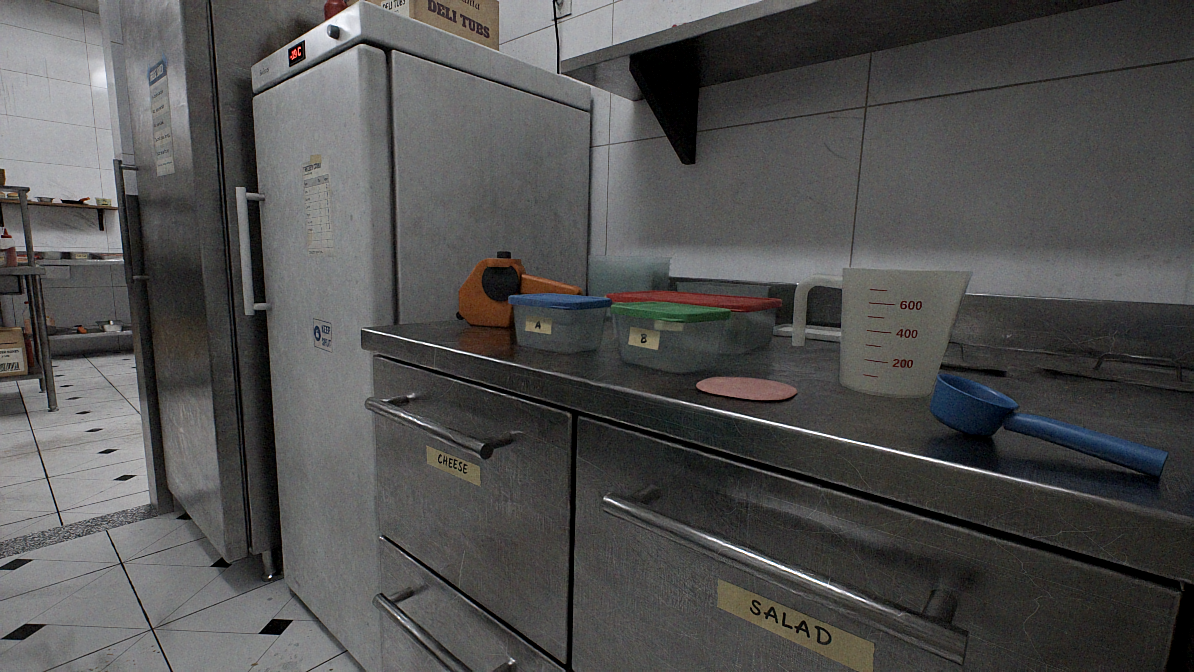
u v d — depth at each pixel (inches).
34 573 65.36
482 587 31.24
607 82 48.99
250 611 59.64
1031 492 13.67
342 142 42.27
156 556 69.62
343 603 51.18
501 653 30.63
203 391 59.28
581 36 58.63
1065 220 34.22
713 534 18.16
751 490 19.33
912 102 39.04
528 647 28.94
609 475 23.81
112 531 75.34
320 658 53.10
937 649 13.71
